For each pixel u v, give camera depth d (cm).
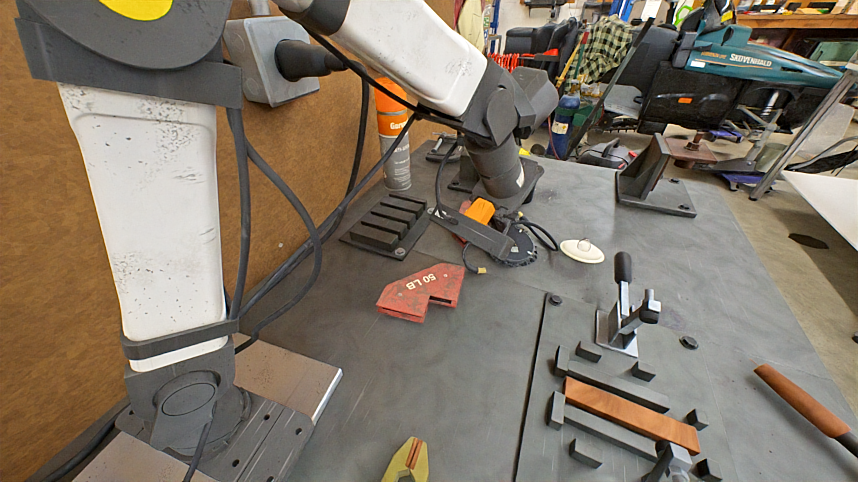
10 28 24.8
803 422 32.3
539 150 268.3
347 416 33.2
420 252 54.3
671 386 34.5
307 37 44.1
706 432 31.0
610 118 289.5
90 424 36.5
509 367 37.3
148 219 17.2
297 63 40.1
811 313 141.2
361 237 54.5
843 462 29.6
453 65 24.3
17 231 27.7
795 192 224.1
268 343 38.9
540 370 36.2
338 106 61.5
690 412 31.6
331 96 59.0
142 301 19.1
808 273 160.8
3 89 25.2
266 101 42.2
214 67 14.5
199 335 21.5
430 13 21.5
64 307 31.8
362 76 26.4
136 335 19.6
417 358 38.4
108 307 35.1
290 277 49.8
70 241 30.9
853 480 28.5
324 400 33.4
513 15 519.6
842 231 151.8
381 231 54.8
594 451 28.2
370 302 45.5
